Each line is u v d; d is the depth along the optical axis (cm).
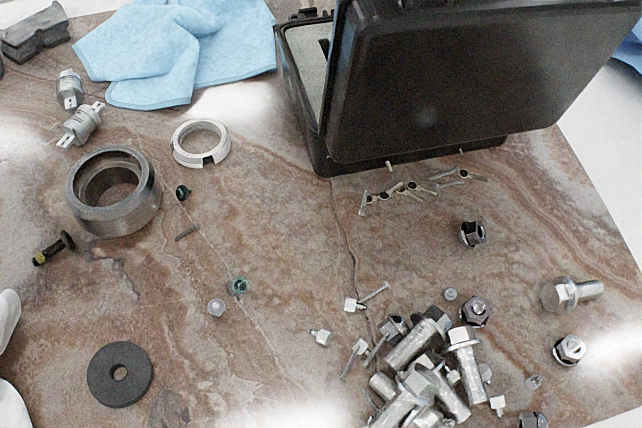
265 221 45.7
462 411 34.3
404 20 26.1
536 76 33.5
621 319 39.2
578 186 47.3
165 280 42.5
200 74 56.8
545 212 45.7
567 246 43.5
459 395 36.4
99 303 41.3
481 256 43.2
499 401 34.9
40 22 59.5
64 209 46.8
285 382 37.4
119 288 42.1
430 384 31.8
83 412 36.0
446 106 34.8
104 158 45.7
